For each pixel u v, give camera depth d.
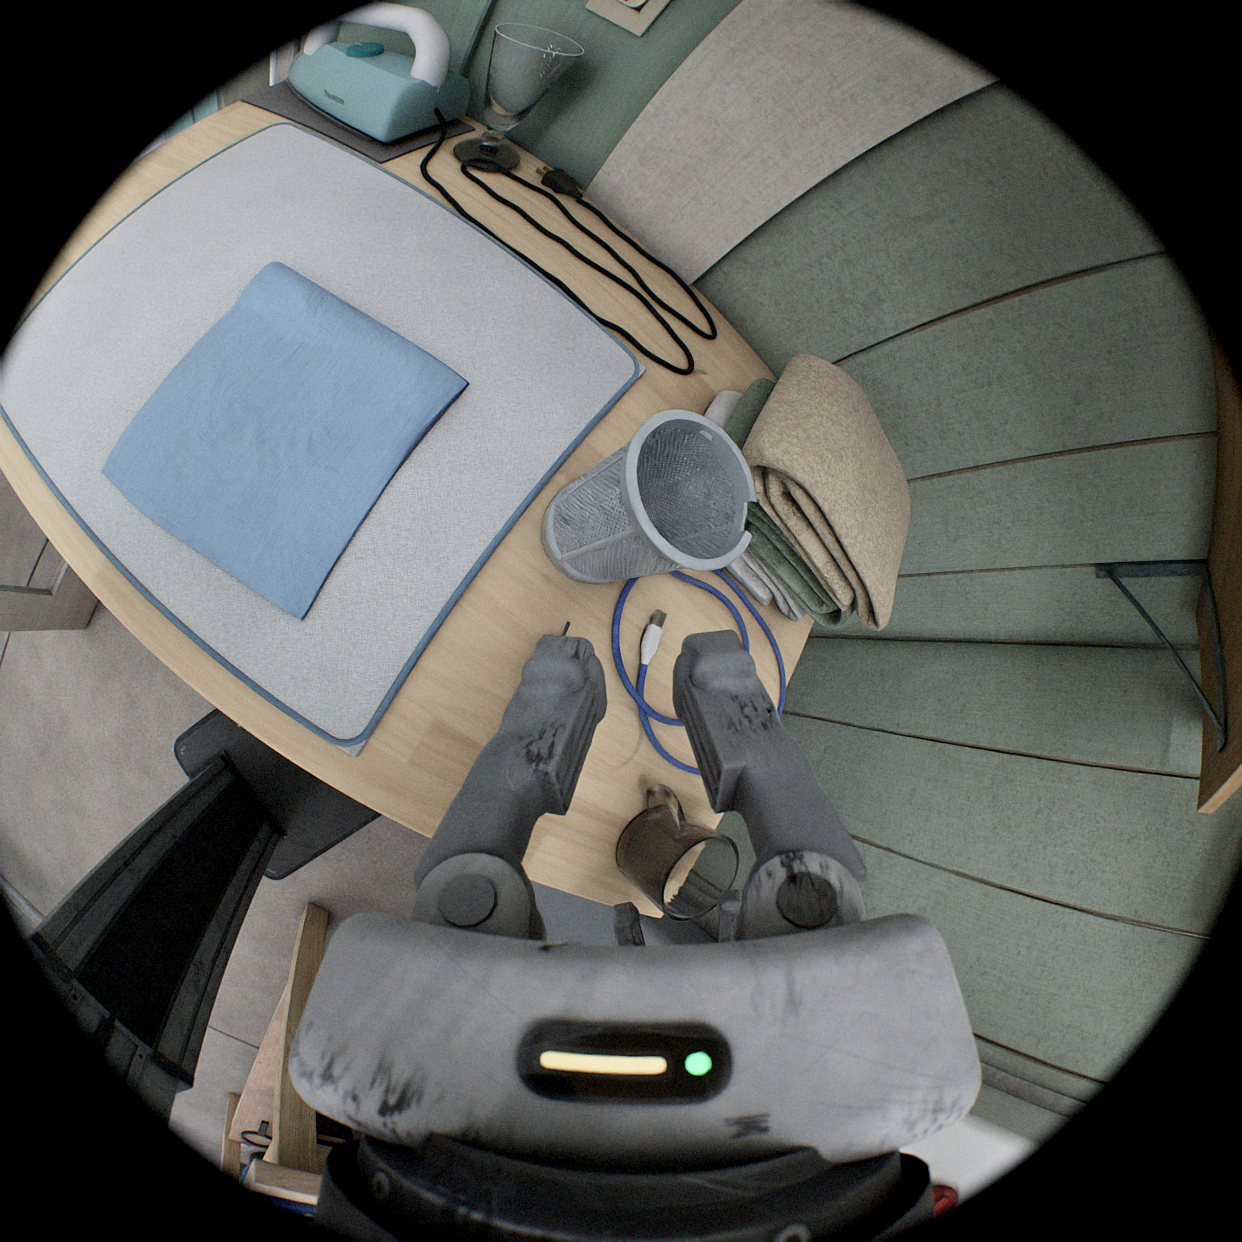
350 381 0.223
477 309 0.266
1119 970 0.142
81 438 0.118
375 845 0.991
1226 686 0.116
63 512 0.119
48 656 0.469
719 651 0.095
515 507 0.290
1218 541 0.129
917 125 0.113
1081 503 0.286
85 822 0.499
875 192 0.191
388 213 0.217
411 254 0.234
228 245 0.153
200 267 0.145
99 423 0.126
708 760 0.084
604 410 0.321
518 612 0.298
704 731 0.085
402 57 0.120
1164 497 0.185
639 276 0.338
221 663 0.192
